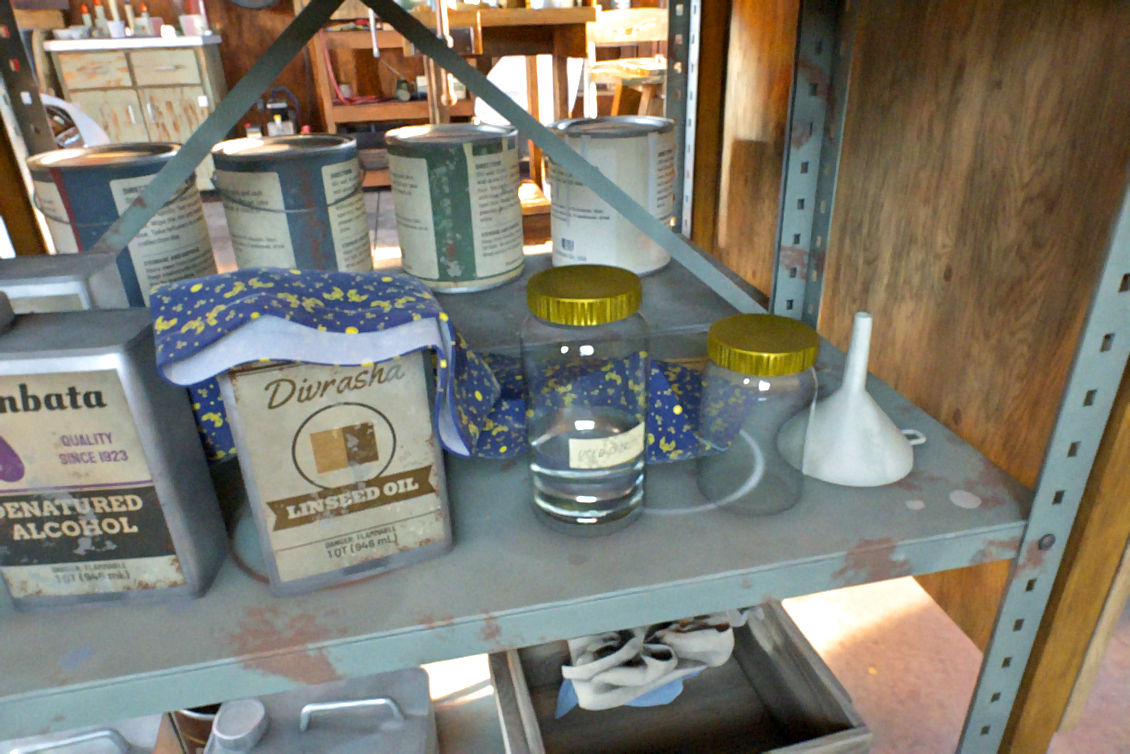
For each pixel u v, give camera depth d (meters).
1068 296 0.547
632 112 2.504
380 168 3.958
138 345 0.403
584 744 0.825
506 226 0.961
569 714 0.861
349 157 0.899
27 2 3.653
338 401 0.423
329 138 0.962
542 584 0.466
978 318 0.639
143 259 0.867
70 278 0.502
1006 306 0.607
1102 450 0.490
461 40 1.841
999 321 0.616
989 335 0.629
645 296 0.933
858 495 0.541
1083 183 0.524
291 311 0.385
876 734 0.951
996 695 0.606
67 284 0.504
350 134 3.868
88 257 0.542
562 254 1.014
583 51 1.996
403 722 0.591
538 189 2.759
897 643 1.085
